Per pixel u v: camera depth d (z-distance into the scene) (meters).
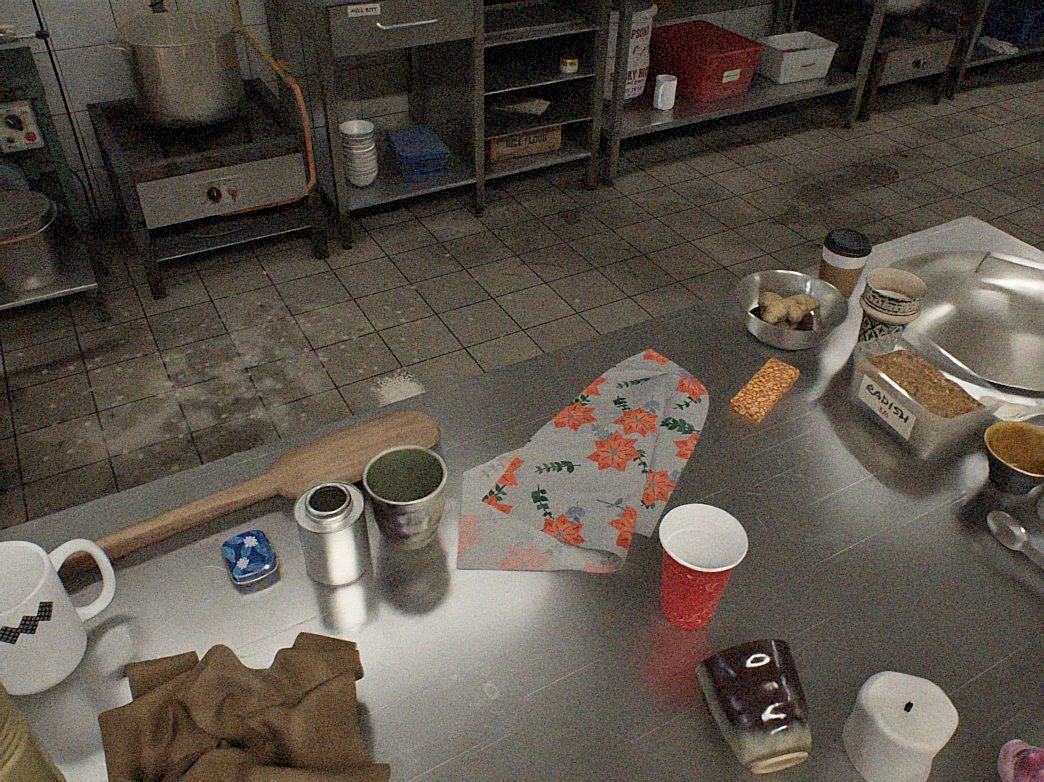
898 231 3.145
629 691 0.766
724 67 3.424
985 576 0.877
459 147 3.159
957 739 0.738
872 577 0.872
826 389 1.109
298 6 2.678
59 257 2.508
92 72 2.781
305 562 0.850
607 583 0.859
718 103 3.502
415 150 2.982
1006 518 0.894
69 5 2.645
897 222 3.199
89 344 2.497
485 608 0.832
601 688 0.768
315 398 2.331
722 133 3.814
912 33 3.975
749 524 0.924
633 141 3.723
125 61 2.487
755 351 1.170
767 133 3.826
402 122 3.432
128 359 2.446
